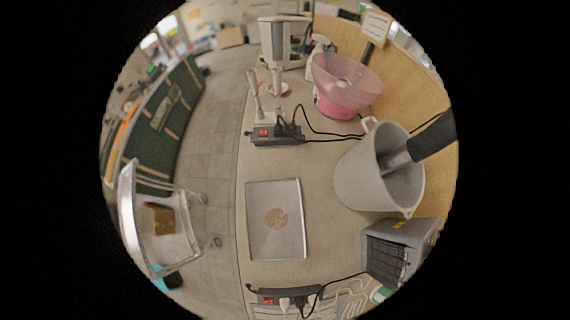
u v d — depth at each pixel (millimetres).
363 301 135
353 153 253
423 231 81
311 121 436
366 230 253
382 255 165
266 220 308
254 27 2340
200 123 1585
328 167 367
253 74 253
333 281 207
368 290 162
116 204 575
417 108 201
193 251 715
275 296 179
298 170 366
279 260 257
